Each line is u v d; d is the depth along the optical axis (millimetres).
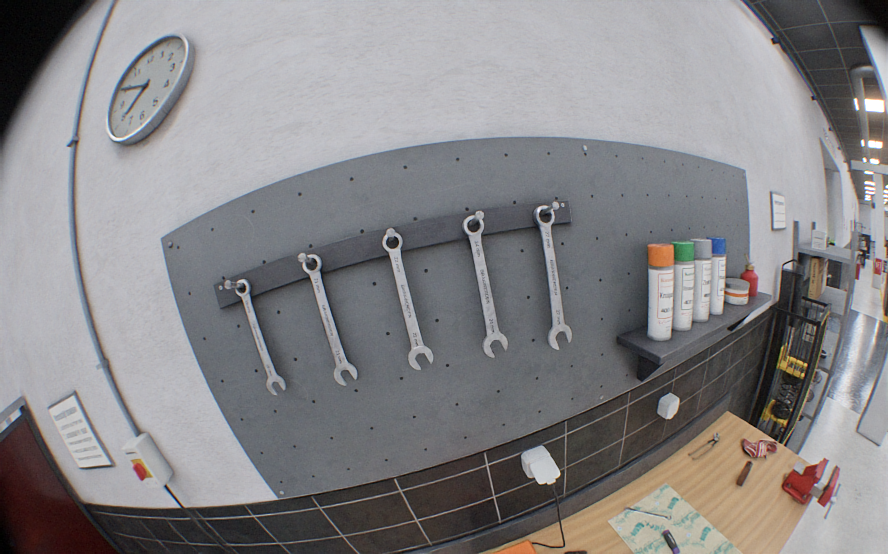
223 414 489
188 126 307
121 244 314
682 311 642
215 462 536
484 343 575
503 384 660
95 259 280
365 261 500
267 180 420
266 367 469
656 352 595
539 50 464
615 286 671
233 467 556
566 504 905
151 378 425
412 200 490
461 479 747
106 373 344
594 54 492
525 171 528
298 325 496
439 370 605
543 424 735
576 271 627
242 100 338
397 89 433
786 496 580
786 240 1041
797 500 528
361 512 695
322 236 463
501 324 613
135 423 423
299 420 548
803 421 1440
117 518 411
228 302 428
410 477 698
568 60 487
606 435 869
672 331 670
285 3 264
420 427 634
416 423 628
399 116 455
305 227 449
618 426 874
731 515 665
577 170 555
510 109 503
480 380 640
